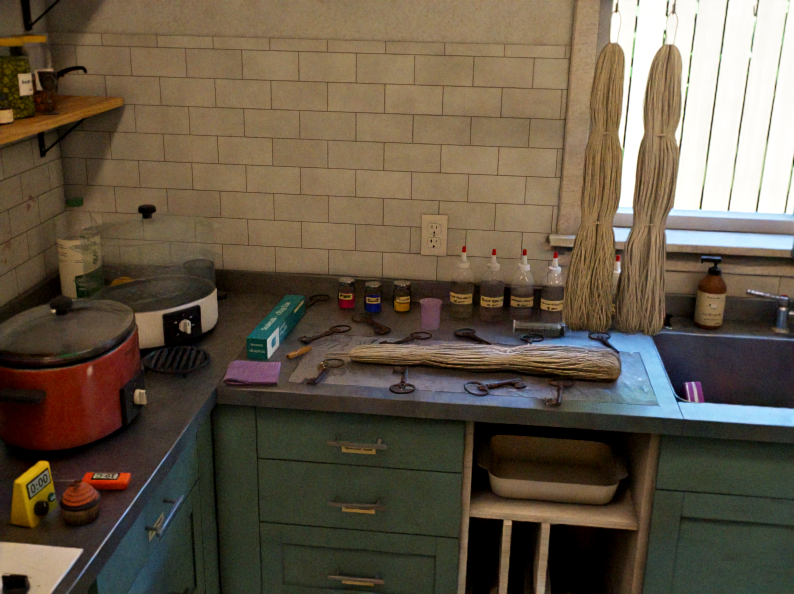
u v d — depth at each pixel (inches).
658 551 78.70
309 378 79.65
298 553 83.34
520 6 88.72
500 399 76.35
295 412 78.41
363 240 98.01
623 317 78.58
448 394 77.09
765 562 78.11
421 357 81.85
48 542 56.02
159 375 79.68
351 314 95.05
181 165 97.66
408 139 93.93
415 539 81.15
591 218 76.02
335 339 88.38
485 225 95.92
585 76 89.67
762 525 77.01
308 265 99.66
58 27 94.62
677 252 94.26
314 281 99.56
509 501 82.77
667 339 91.94
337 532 81.86
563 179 93.04
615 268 91.29
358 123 94.00
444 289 98.12
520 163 93.40
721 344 91.45
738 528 77.36
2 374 63.97
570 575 100.23
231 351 85.07
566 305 78.82
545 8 88.51
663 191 74.51
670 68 71.50
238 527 82.90
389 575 82.97
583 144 91.86
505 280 97.62
